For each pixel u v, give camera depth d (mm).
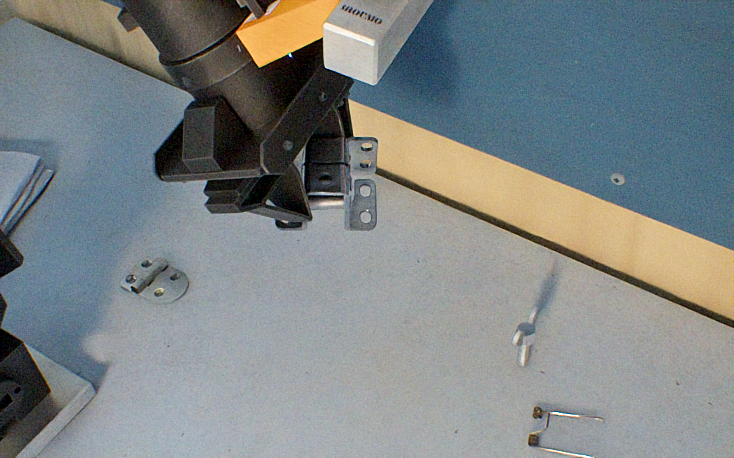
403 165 896
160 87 1023
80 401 727
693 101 634
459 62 741
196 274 826
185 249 849
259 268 826
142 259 838
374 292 798
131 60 1075
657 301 772
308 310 789
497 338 756
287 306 794
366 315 781
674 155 673
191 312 796
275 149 446
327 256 831
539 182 798
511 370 734
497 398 716
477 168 834
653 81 643
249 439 705
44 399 722
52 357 772
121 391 743
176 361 761
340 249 836
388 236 844
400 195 880
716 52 599
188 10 435
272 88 468
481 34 708
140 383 748
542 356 741
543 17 663
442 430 700
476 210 874
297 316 785
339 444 697
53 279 833
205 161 462
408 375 736
